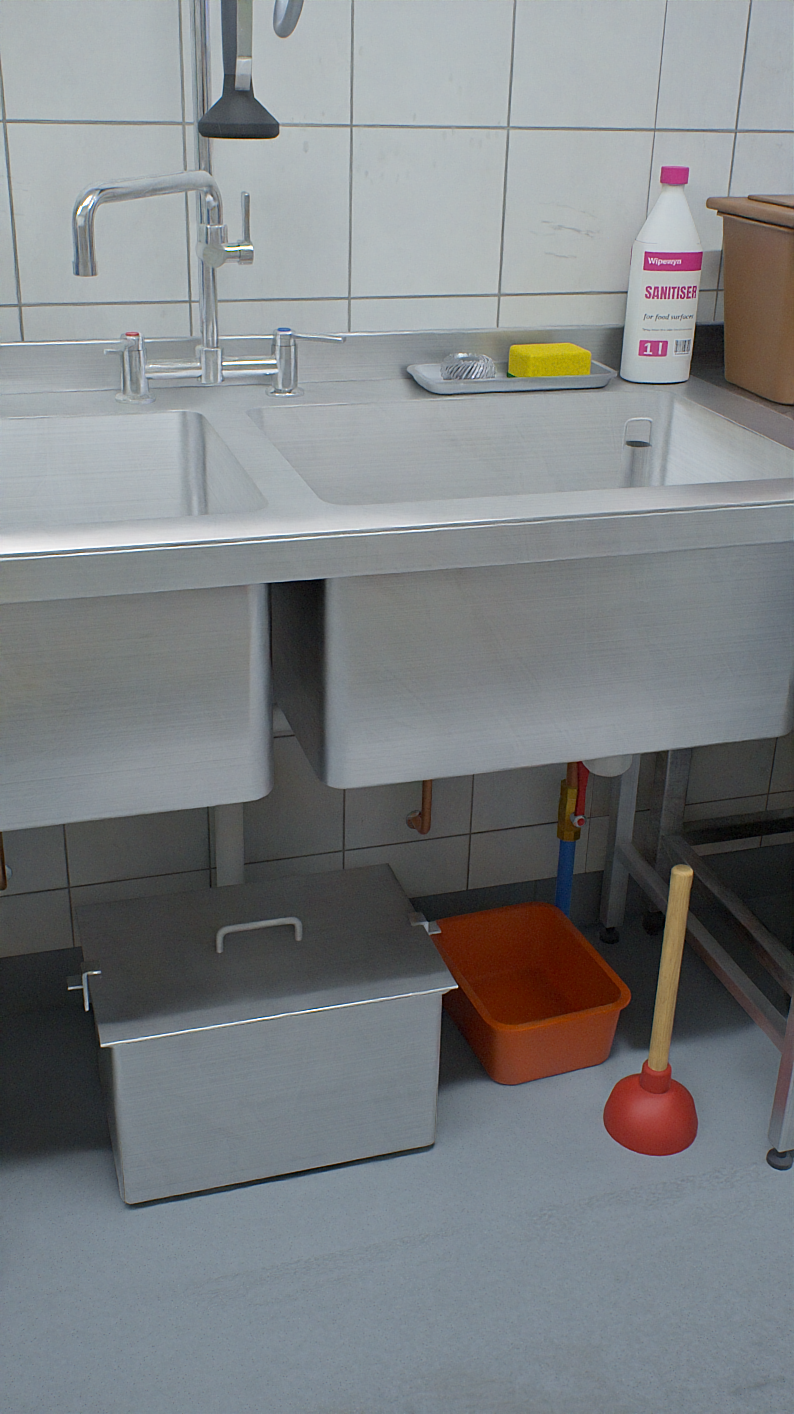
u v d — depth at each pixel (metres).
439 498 1.793
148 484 1.675
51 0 1.555
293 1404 1.493
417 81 1.704
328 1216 1.733
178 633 1.331
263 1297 1.618
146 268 1.700
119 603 1.302
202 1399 1.495
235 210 1.703
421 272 1.801
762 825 2.270
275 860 2.097
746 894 2.402
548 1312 1.611
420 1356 1.552
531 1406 1.499
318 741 1.454
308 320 1.783
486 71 1.723
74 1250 1.673
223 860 1.924
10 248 1.646
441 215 1.779
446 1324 1.592
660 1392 1.519
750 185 1.884
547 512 1.329
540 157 1.786
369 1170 1.805
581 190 1.819
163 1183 1.723
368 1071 1.746
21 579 1.196
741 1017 2.112
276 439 1.699
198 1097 1.685
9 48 1.562
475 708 1.462
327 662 1.404
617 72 1.771
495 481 1.806
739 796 2.310
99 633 1.308
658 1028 1.821
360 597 1.372
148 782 1.386
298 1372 1.529
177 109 1.638
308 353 1.783
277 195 1.710
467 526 1.300
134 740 1.363
